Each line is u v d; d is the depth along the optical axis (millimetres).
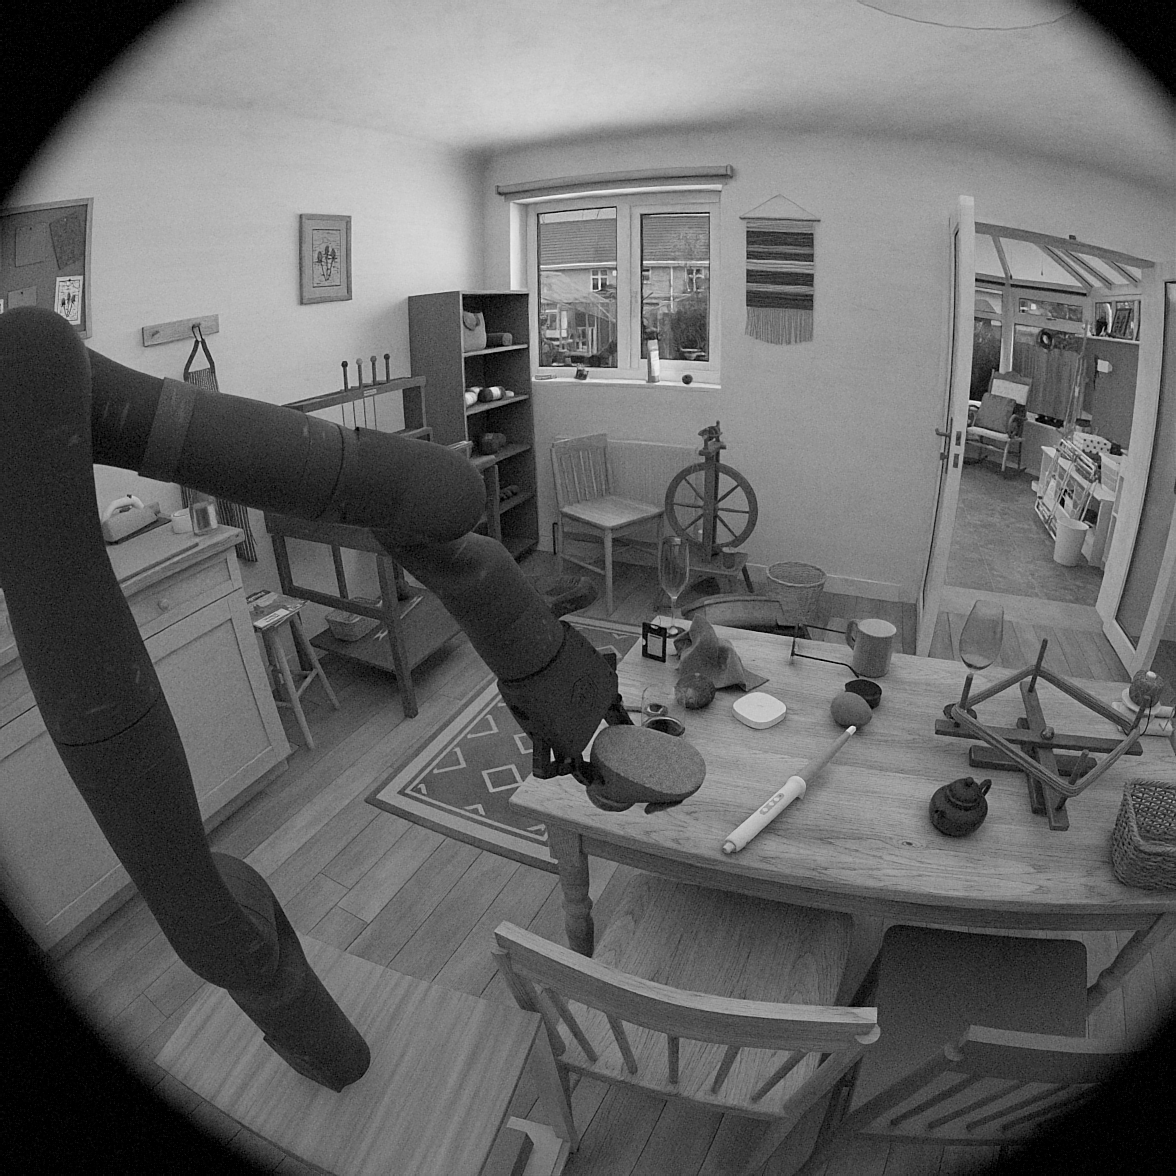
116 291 1442
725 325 3053
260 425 338
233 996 381
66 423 218
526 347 3424
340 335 2513
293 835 1665
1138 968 1001
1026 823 789
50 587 226
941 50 1307
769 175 2677
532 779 961
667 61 1750
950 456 2326
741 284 2945
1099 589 3270
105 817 270
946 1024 715
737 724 1094
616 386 3389
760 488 3293
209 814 1550
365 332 2655
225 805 1676
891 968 849
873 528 3137
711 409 3240
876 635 1260
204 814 1531
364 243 2500
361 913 1426
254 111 1653
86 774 256
